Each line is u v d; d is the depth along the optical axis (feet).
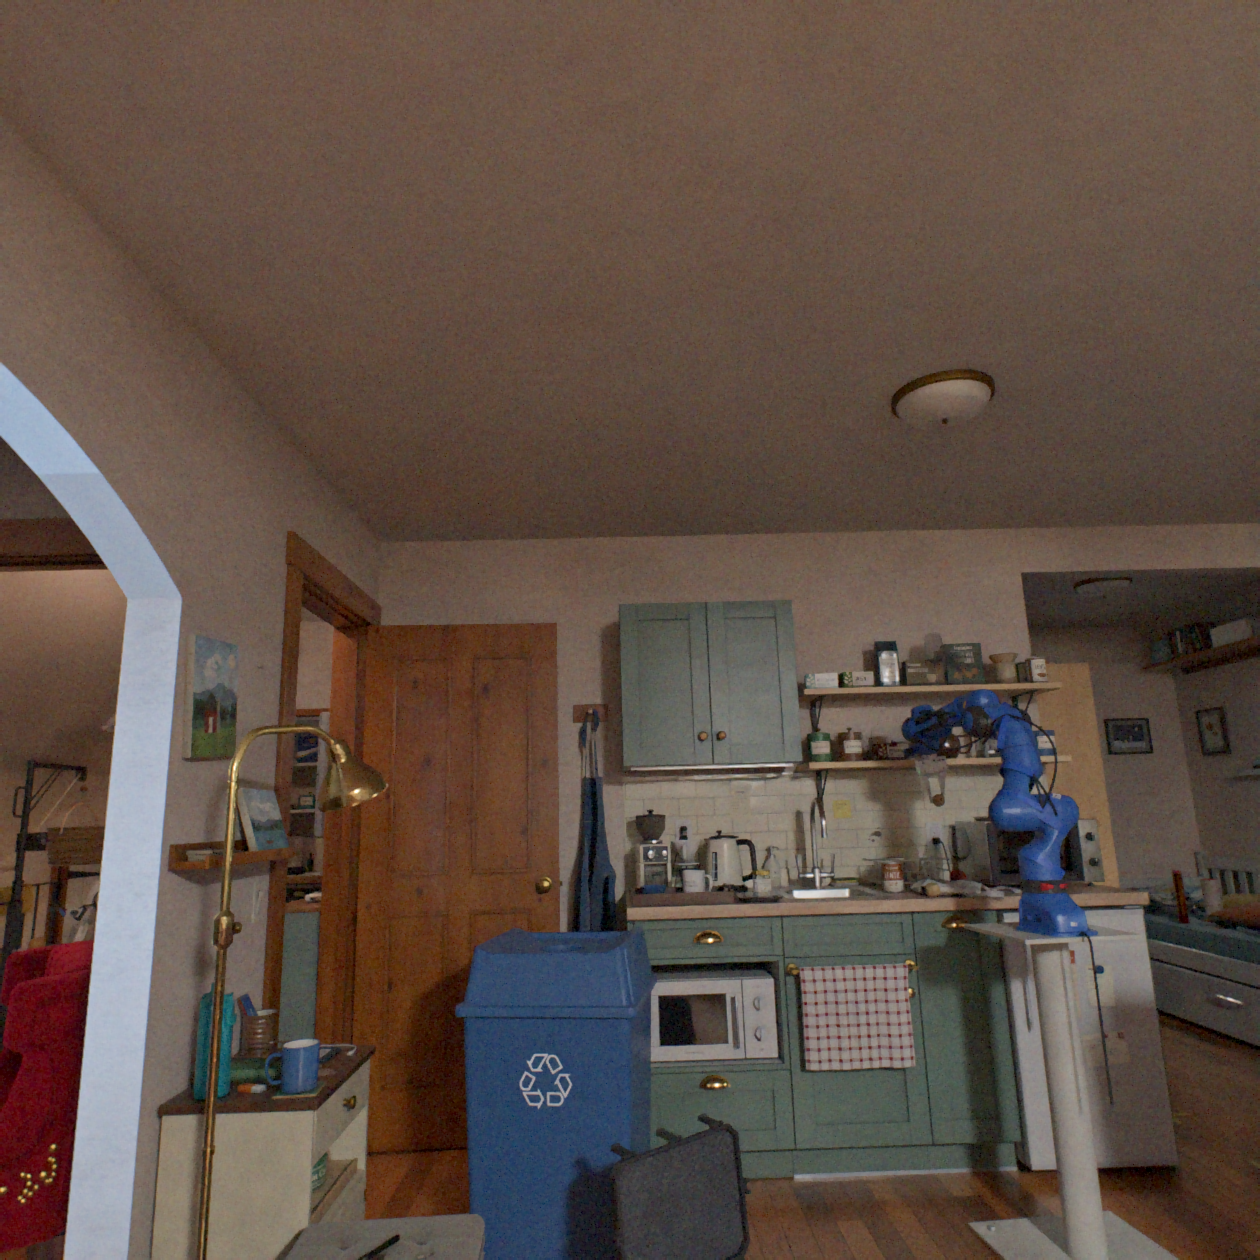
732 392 8.310
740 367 7.844
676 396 8.358
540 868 11.134
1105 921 9.593
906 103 4.942
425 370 7.739
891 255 6.306
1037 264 6.461
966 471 10.461
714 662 11.143
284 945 11.045
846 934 9.677
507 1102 7.597
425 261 6.223
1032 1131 9.137
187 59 4.525
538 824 11.248
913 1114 9.276
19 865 11.757
